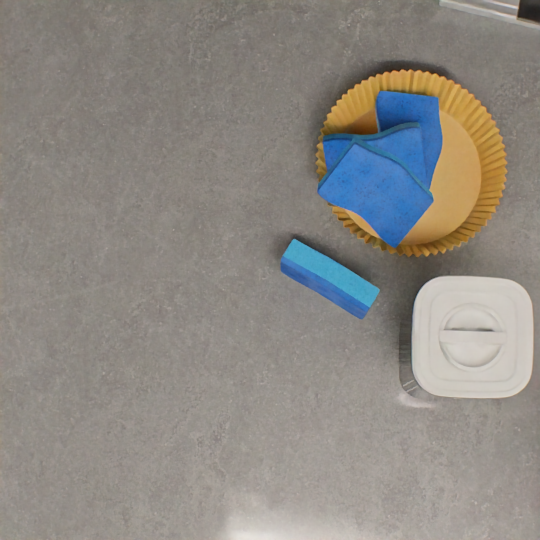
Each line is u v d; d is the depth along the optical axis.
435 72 1.067
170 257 1.034
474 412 1.000
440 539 0.977
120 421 1.004
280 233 1.037
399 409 1.002
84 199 1.047
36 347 1.019
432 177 1.016
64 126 1.063
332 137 0.985
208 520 0.984
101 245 1.038
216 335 1.018
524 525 0.977
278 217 1.040
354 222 1.036
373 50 1.073
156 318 1.023
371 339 1.015
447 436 0.996
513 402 1.001
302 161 1.051
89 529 0.984
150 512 0.986
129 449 0.998
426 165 1.016
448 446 0.994
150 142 1.058
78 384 1.011
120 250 1.036
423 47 1.073
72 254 1.036
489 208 1.004
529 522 0.978
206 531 0.982
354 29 1.078
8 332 1.022
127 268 1.033
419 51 1.072
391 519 0.981
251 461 0.994
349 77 1.068
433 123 1.016
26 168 1.055
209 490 0.990
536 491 0.984
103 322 1.023
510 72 1.066
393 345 1.014
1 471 0.996
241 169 1.050
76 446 0.999
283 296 1.025
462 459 0.991
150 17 1.084
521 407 1.000
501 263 1.028
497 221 1.036
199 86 1.068
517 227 1.034
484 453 0.992
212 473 0.993
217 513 0.985
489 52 1.071
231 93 1.066
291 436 0.998
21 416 1.006
